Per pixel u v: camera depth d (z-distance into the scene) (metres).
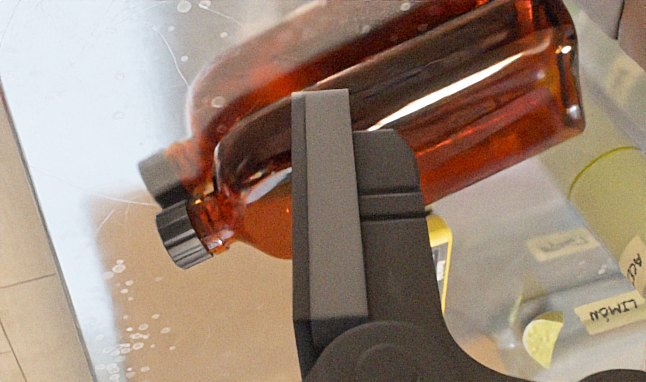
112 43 0.345
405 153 0.095
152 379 0.524
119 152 0.387
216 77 0.377
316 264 0.078
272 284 0.501
